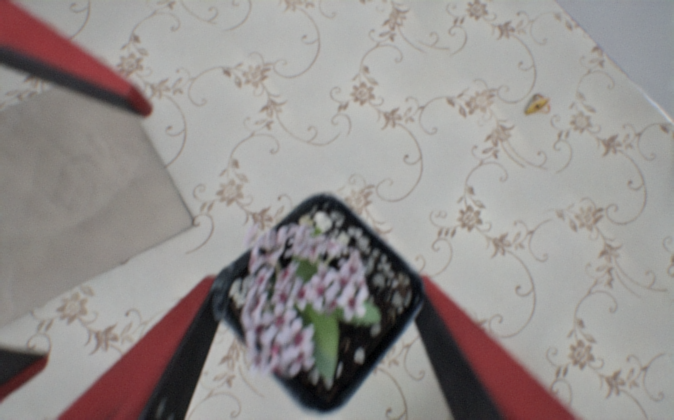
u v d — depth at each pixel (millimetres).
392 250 92
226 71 207
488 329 191
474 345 67
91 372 173
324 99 208
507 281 197
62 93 188
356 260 86
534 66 223
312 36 215
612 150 216
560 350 192
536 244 202
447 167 206
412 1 225
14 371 62
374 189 200
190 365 68
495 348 67
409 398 182
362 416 179
